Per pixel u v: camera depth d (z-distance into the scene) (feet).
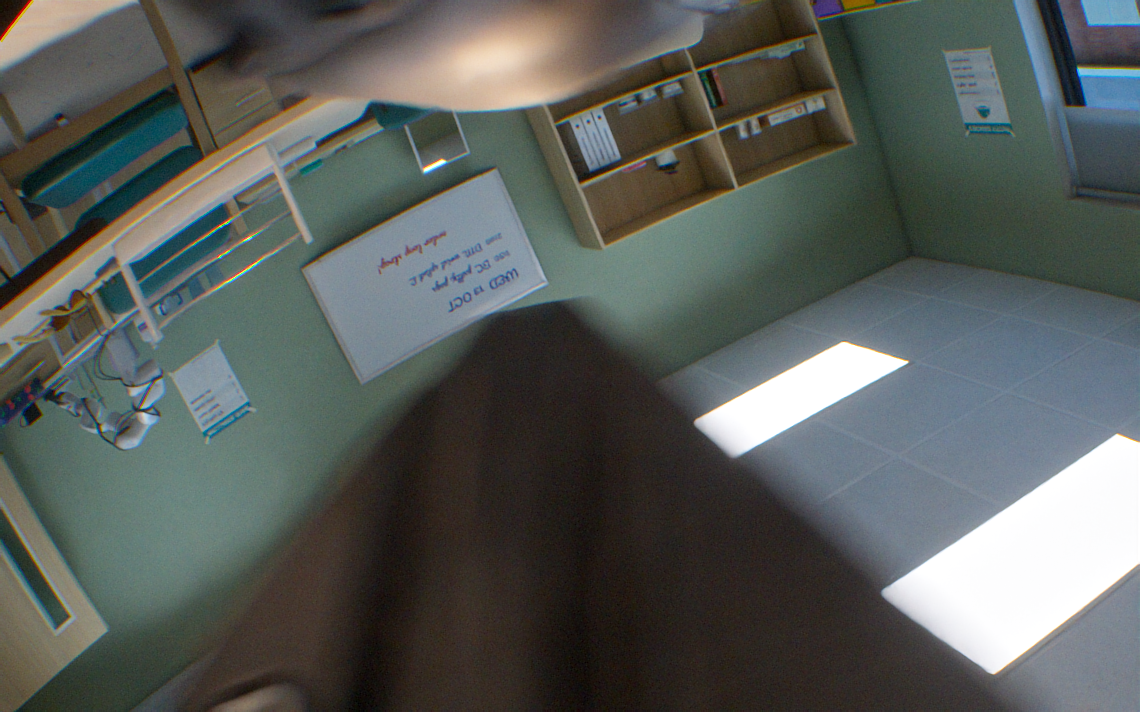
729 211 15.094
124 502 11.704
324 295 12.237
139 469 11.663
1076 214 12.750
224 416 12.175
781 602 0.170
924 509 10.028
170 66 4.778
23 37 0.294
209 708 0.169
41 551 10.131
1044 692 7.325
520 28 0.167
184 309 3.953
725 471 0.191
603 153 12.634
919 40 12.996
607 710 0.180
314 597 0.184
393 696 0.184
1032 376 11.751
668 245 14.838
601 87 12.902
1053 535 8.884
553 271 14.045
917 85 13.873
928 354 13.300
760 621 0.168
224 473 12.552
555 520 0.191
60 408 10.389
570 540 0.194
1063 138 12.209
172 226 3.646
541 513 0.190
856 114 15.360
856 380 13.245
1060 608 8.017
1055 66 11.526
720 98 13.287
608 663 0.185
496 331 0.231
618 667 0.185
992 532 9.249
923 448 11.102
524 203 13.268
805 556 0.176
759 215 15.408
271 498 13.167
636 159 12.880
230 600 13.429
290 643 0.177
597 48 0.186
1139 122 10.741
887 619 0.166
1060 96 11.825
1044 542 8.843
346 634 0.179
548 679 0.170
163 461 11.865
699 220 14.901
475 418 0.211
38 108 5.911
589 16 0.166
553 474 0.196
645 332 15.362
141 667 12.882
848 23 14.147
